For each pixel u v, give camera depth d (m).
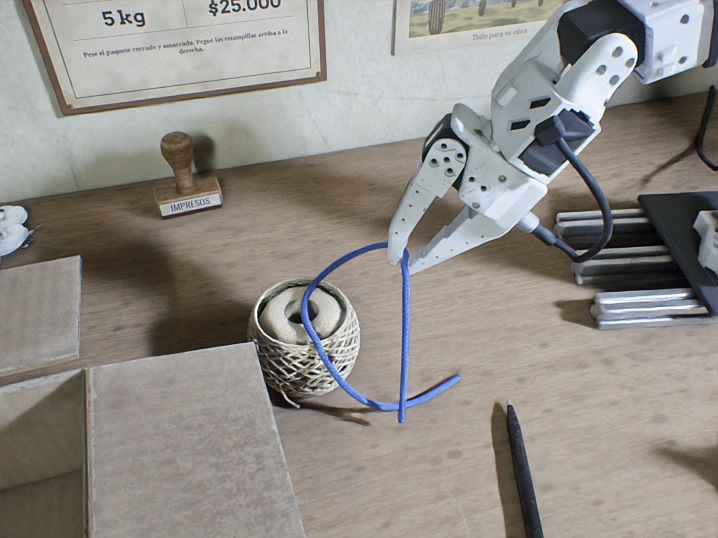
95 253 0.557
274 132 0.639
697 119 0.705
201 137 0.622
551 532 0.380
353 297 0.517
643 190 0.615
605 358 0.472
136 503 0.297
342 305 0.467
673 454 0.416
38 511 0.387
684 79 0.734
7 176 0.597
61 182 0.614
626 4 0.319
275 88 0.609
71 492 0.395
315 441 0.424
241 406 0.340
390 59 0.621
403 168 0.644
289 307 0.443
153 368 0.353
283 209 0.599
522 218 0.372
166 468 0.310
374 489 0.400
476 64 0.650
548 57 0.353
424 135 0.689
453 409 0.441
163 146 0.547
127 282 0.531
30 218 0.591
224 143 0.633
